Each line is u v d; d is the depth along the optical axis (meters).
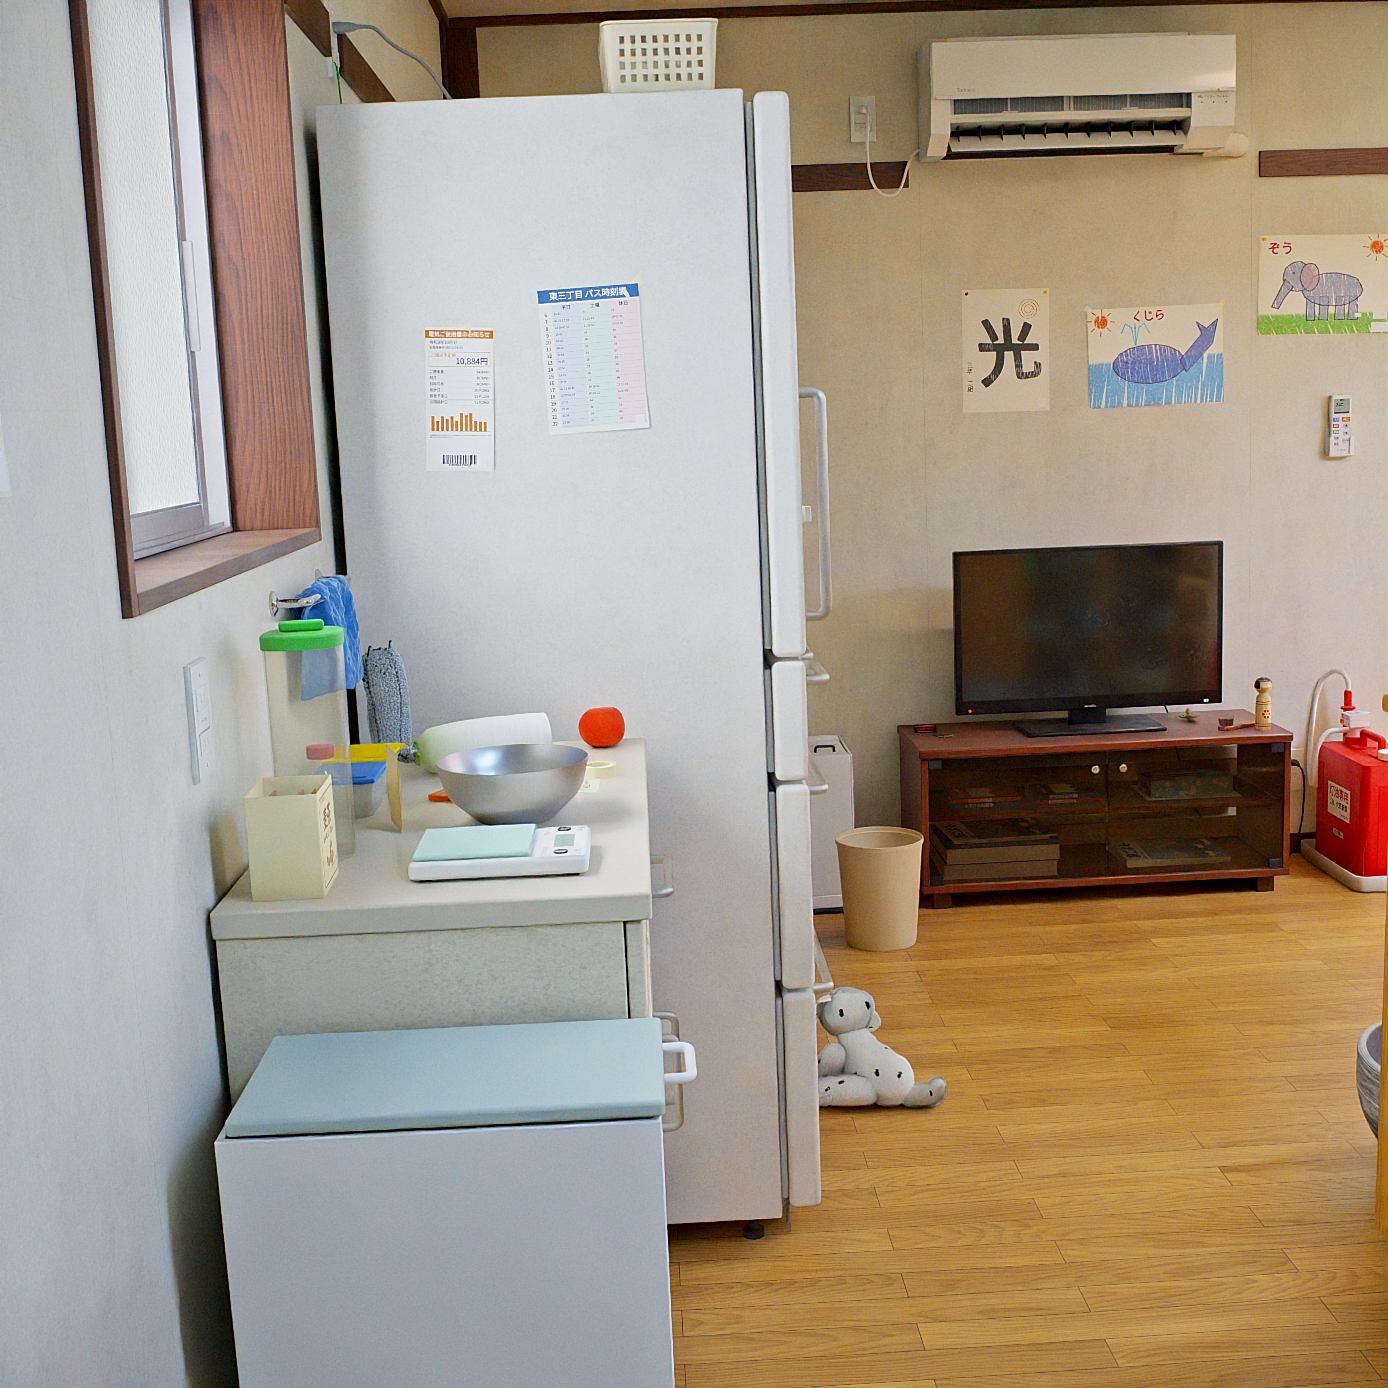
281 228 2.345
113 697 1.474
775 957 2.708
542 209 2.493
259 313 2.363
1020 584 4.603
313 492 2.405
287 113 2.321
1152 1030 3.645
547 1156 1.535
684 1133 2.732
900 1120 3.245
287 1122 1.522
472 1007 1.760
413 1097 1.560
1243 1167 2.978
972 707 4.654
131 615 1.509
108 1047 1.414
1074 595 4.613
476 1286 1.553
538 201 2.491
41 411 1.323
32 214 1.319
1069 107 4.480
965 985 3.981
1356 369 4.766
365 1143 1.527
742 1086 2.722
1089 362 4.736
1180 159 4.657
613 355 2.529
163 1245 1.538
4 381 1.246
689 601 2.594
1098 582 4.609
